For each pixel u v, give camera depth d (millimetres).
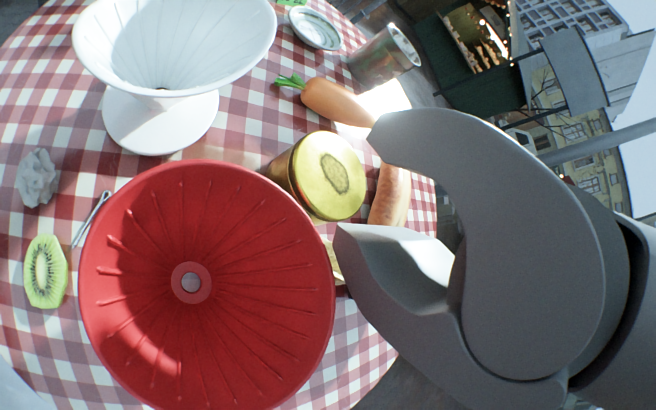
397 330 69
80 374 59
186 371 77
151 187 73
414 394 1894
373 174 303
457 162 60
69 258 84
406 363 1883
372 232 121
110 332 51
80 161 100
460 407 2812
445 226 2935
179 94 84
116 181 120
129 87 65
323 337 103
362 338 233
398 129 88
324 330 105
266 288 126
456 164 60
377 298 80
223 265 141
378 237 113
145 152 129
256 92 214
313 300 114
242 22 119
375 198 266
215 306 137
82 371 62
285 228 115
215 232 123
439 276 100
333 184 182
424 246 123
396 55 273
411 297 76
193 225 113
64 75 82
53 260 69
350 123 259
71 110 92
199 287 147
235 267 138
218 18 118
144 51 106
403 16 5101
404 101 432
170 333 94
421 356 58
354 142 293
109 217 58
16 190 53
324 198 173
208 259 143
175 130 146
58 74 77
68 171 92
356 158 206
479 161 54
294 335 108
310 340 104
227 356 100
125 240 72
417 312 65
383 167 287
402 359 1853
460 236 3299
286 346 105
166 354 77
